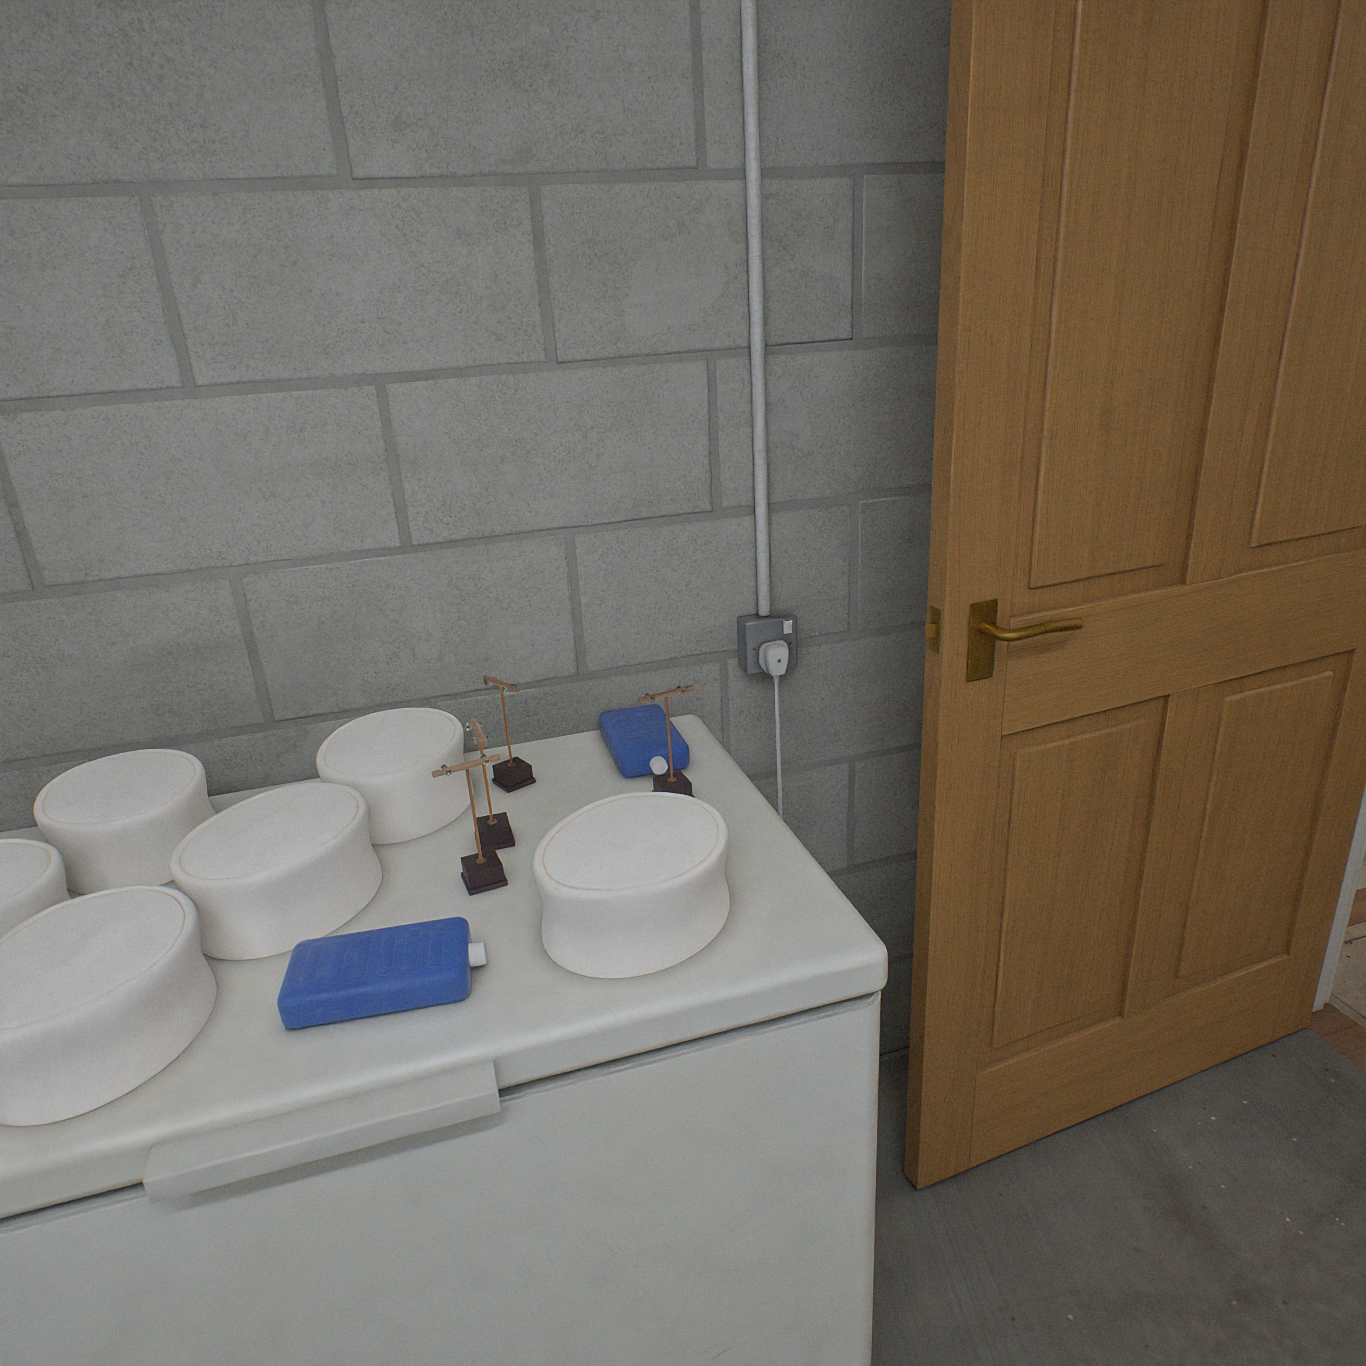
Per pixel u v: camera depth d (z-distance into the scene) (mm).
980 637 1259
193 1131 737
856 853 1715
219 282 1141
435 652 1369
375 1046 796
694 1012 837
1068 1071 1655
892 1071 1867
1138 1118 1730
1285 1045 1872
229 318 1156
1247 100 1158
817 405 1407
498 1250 872
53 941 803
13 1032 706
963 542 1204
